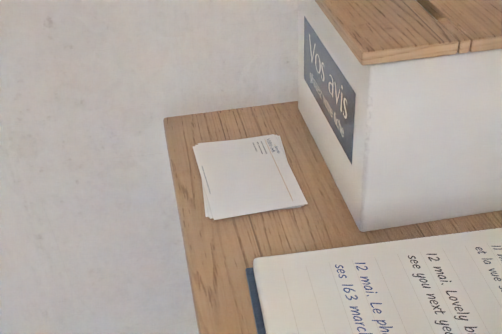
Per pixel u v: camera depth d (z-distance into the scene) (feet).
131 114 2.304
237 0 2.159
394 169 1.605
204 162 1.948
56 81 2.188
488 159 1.645
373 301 1.432
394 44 1.428
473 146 1.614
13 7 2.034
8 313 2.670
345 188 1.768
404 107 1.514
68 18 2.085
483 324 1.372
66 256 2.575
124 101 2.273
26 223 2.459
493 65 1.500
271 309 1.422
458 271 1.496
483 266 1.507
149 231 2.587
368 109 1.503
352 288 1.464
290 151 1.998
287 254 1.558
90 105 2.257
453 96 1.524
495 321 1.378
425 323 1.379
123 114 2.298
